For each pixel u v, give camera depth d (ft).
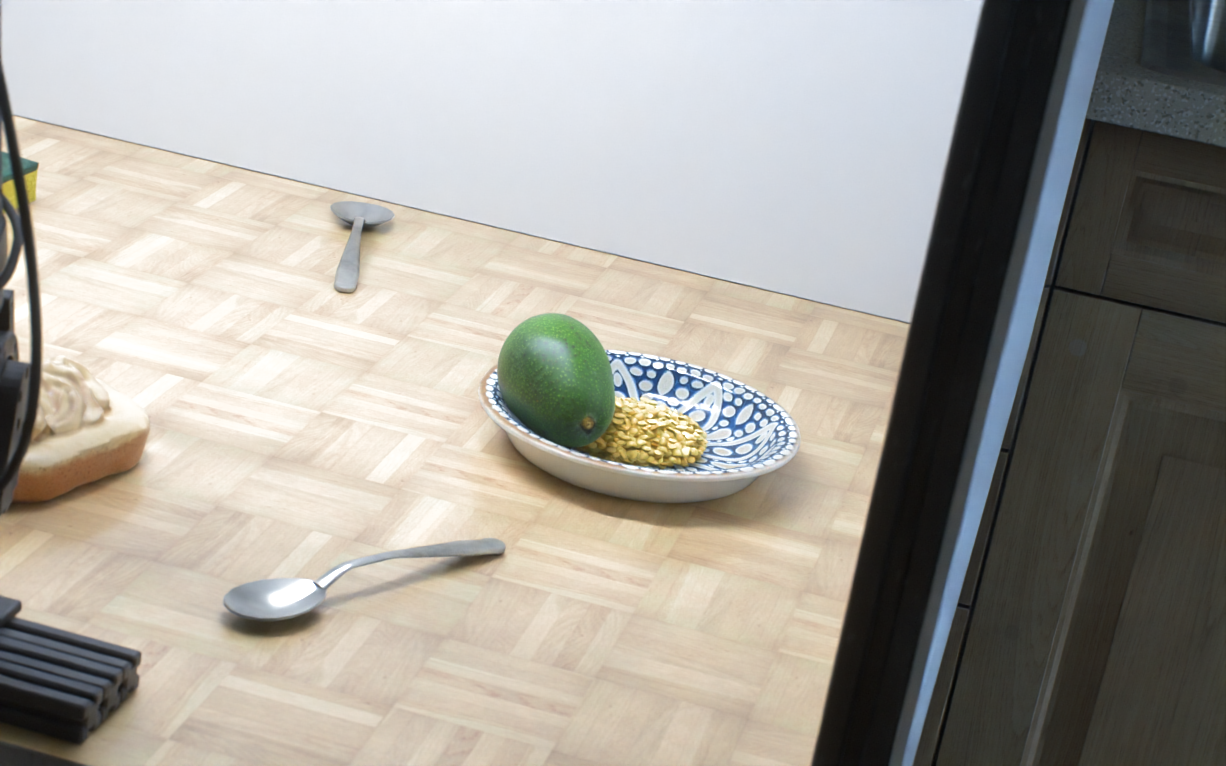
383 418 4.668
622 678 3.813
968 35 5.490
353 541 4.126
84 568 3.869
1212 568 6.138
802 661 3.973
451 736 3.553
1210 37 6.956
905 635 2.934
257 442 4.459
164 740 3.411
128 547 3.965
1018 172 2.703
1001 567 6.268
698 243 5.828
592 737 3.619
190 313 5.038
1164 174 5.815
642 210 5.836
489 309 5.367
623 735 3.640
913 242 5.690
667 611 4.067
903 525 2.909
